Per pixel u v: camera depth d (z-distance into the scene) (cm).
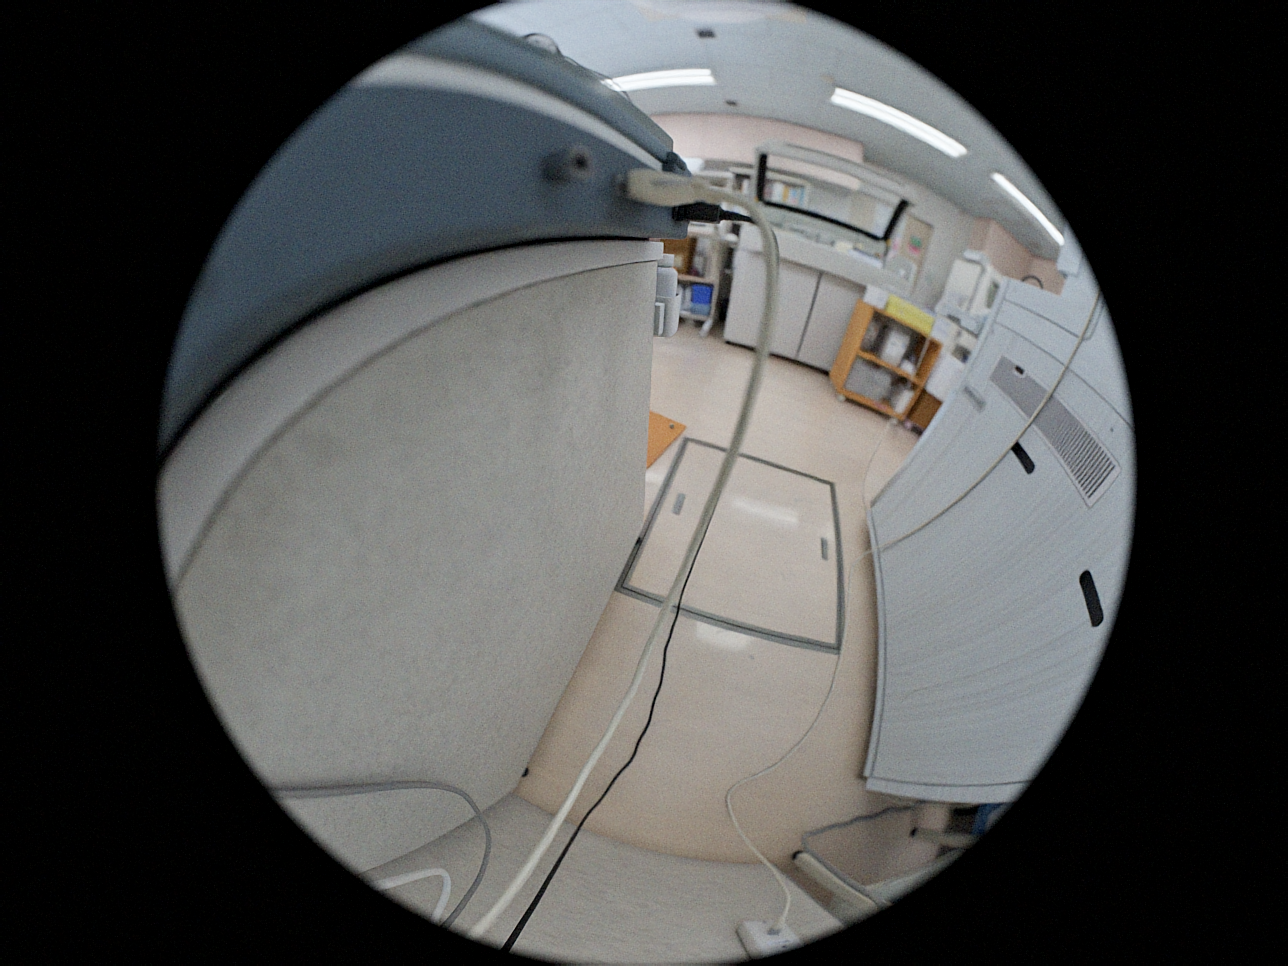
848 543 78.9
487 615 19.3
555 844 18.7
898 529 60.9
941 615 33.6
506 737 25.2
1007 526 22.2
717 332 216.9
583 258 17.0
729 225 171.3
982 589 24.7
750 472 100.5
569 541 32.6
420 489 11.5
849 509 89.2
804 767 34.9
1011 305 17.2
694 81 71.8
